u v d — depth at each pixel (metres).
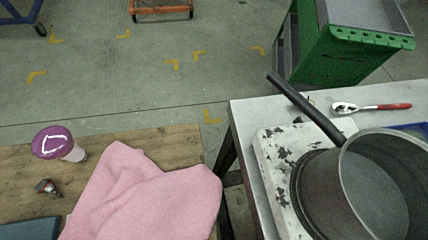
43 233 0.380
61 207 0.422
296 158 0.328
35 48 1.728
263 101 0.457
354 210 0.193
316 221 0.263
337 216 0.221
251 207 0.375
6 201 0.424
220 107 1.494
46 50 1.721
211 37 1.882
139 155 0.461
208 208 0.411
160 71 1.649
